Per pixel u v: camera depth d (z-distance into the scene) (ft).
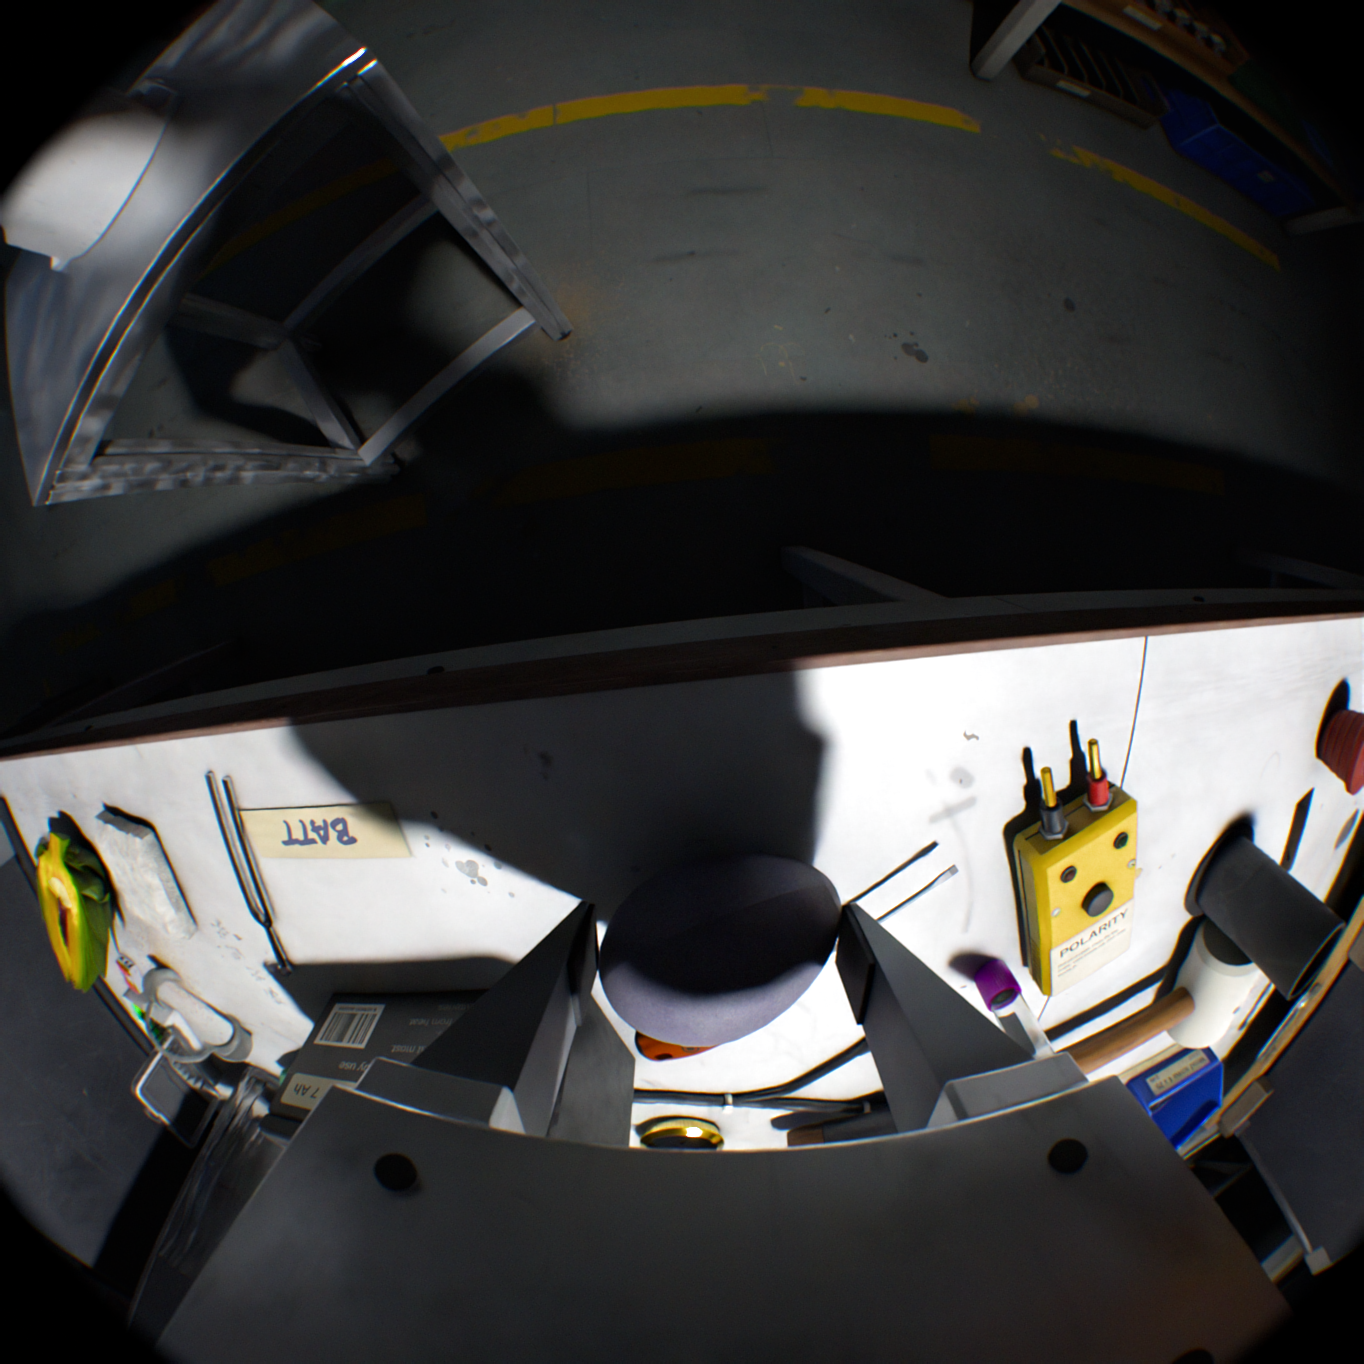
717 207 2.323
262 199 0.558
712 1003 0.417
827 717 0.539
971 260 2.404
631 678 0.520
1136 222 2.116
